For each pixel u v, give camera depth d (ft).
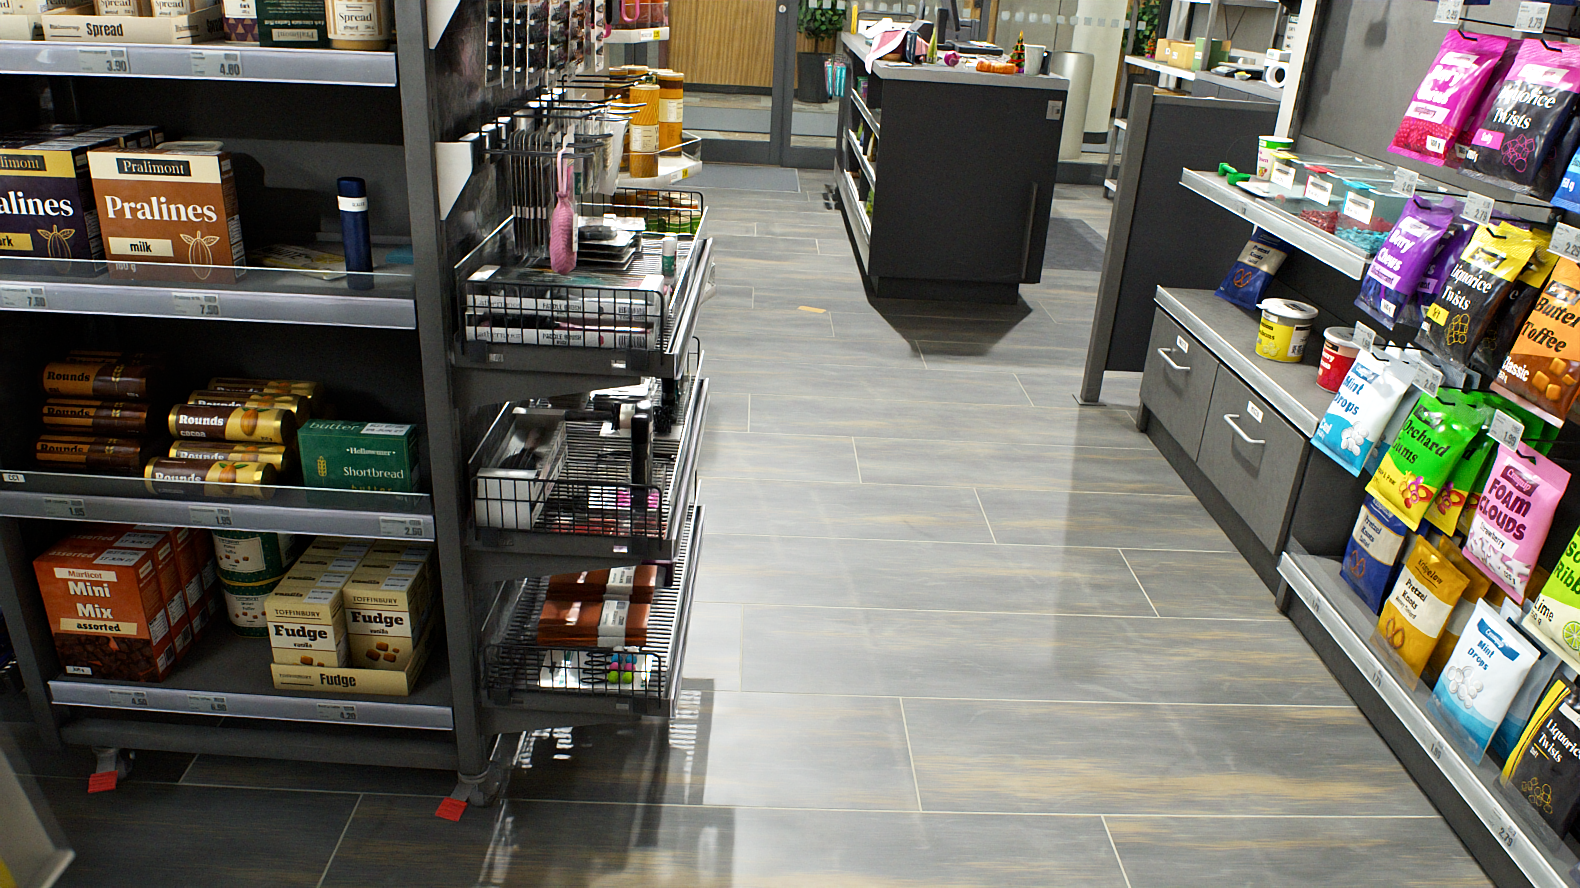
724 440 10.054
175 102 5.006
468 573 4.951
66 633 5.130
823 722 6.396
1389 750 6.399
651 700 5.197
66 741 5.322
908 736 6.322
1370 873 5.469
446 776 5.783
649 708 5.216
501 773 5.650
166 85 4.973
